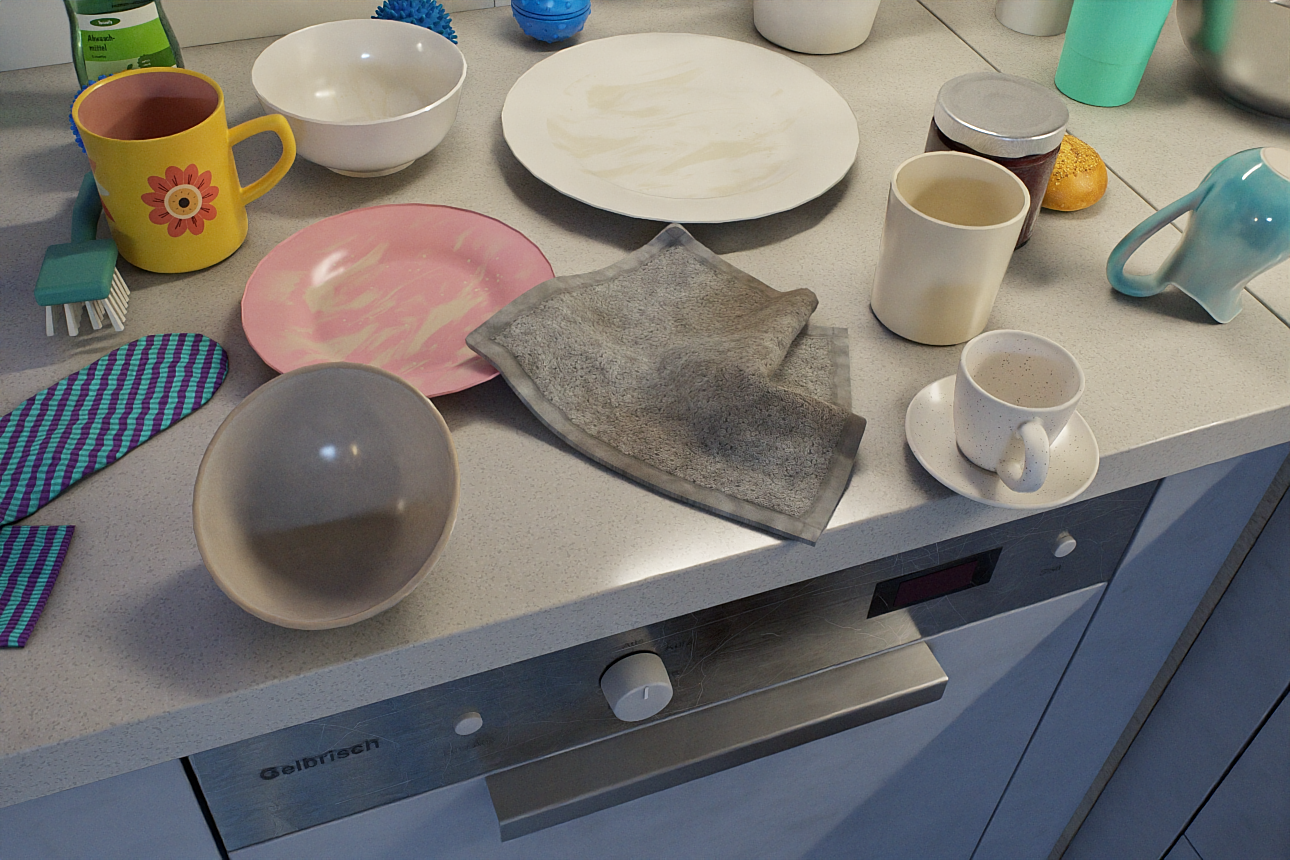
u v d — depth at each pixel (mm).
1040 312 795
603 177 868
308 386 604
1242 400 743
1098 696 989
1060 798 1123
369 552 618
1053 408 634
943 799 1019
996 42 1059
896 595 757
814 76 958
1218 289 772
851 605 746
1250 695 935
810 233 846
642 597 633
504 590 616
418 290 771
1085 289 815
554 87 935
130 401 694
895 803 987
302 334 730
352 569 612
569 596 616
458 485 569
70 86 940
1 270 778
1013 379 696
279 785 657
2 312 750
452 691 656
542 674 676
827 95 940
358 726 646
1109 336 781
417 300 764
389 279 778
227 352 733
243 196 788
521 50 1011
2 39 935
